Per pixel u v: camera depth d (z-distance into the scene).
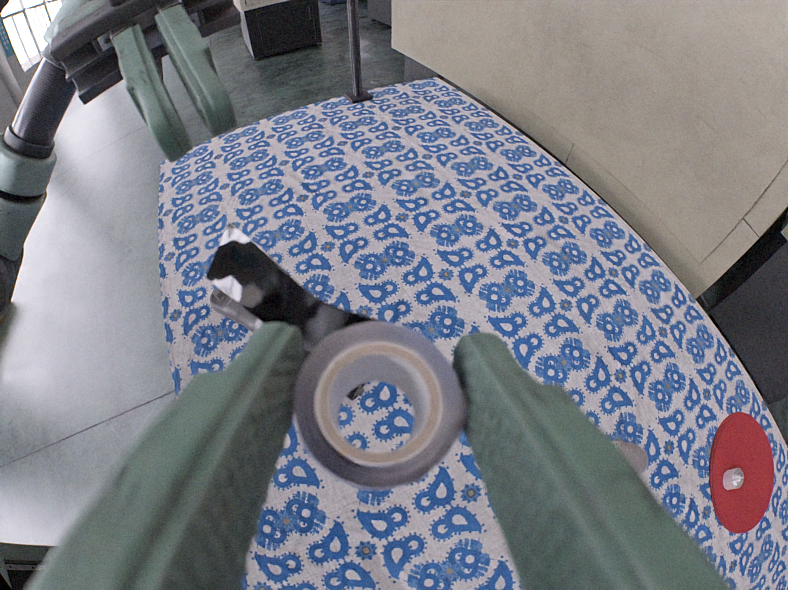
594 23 0.475
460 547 0.289
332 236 0.515
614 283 0.477
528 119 0.805
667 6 0.318
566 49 0.576
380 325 0.092
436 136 0.680
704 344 0.414
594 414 0.366
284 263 0.486
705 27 0.281
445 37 0.919
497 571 0.271
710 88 0.340
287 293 0.106
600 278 0.481
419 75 1.252
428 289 0.464
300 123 0.715
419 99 0.784
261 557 0.273
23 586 0.155
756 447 0.302
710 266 0.489
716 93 0.334
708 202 0.446
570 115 0.670
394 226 0.528
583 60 0.555
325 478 0.329
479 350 0.081
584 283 0.475
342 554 0.283
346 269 0.481
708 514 0.269
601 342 0.421
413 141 0.666
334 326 0.102
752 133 0.305
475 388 0.079
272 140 0.676
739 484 0.260
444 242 0.511
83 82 0.110
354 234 0.518
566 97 0.653
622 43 0.449
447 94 0.808
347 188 0.578
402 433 0.359
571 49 0.564
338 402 0.099
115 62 0.117
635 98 0.495
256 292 0.115
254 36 2.595
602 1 0.425
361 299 0.454
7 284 0.164
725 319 1.112
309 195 0.568
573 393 0.382
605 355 0.410
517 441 0.053
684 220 0.513
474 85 0.929
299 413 0.078
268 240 0.511
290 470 0.331
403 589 0.263
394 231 0.522
